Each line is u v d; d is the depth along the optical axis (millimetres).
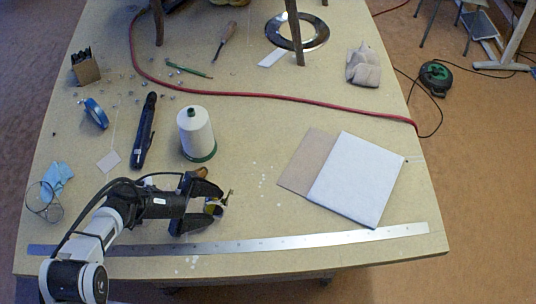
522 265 1633
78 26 1362
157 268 871
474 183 1896
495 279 1609
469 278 1624
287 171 1004
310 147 1043
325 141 1052
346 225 927
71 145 1059
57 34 2604
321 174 987
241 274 866
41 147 1057
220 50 1251
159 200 771
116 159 1030
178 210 799
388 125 1084
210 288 1641
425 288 1614
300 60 1189
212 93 1140
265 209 952
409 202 955
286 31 1299
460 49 2460
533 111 2171
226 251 894
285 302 1606
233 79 1180
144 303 1596
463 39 2522
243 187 985
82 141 1066
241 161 1025
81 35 1329
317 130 1072
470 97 2219
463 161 1971
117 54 1258
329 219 936
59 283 482
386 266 1680
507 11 2205
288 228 925
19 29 2692
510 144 2029
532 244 1689
